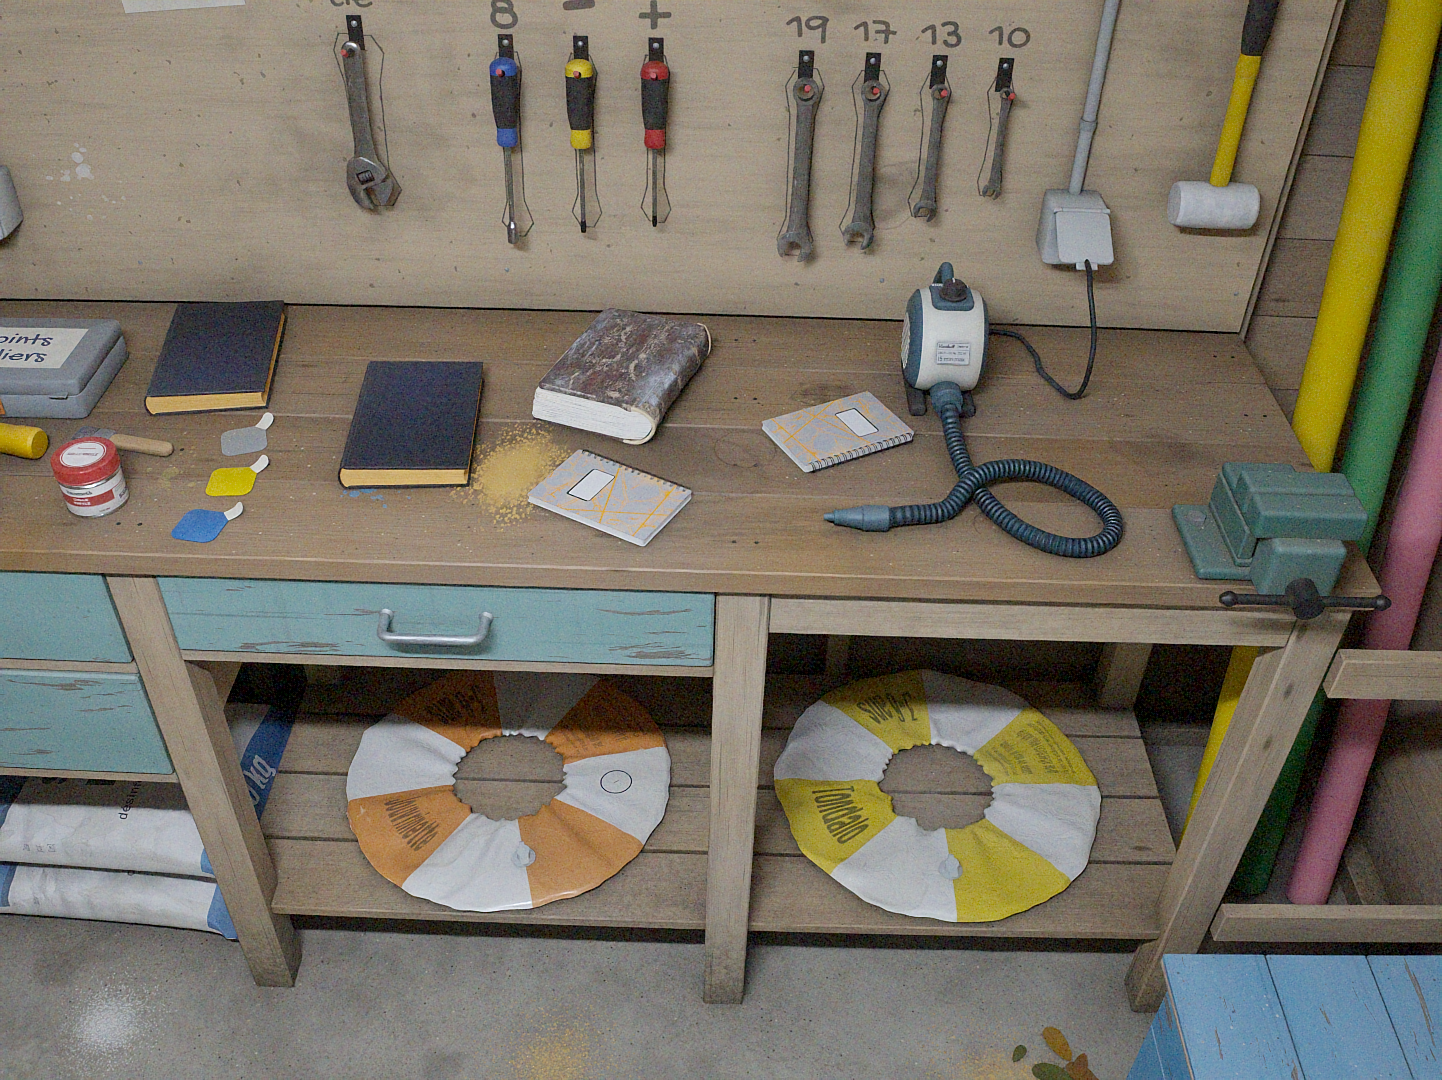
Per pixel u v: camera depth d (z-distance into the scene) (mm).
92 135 1627
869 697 2128
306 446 1523
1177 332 1775
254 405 1580
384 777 1984
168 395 1549
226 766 1637
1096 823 1950
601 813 1938
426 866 1852
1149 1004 1910
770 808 1974
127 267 1746
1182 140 1606
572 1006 1918
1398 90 1511
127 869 1912
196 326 1671
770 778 2020
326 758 2029
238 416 1568
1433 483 1716
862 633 1446
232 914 1808
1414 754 1980
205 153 1641
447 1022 1892
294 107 1602
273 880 1828
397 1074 1827
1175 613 1418
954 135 1611
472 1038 1874
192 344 1637
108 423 1552
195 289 1767
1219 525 1409
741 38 1540
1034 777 2004
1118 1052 1876
